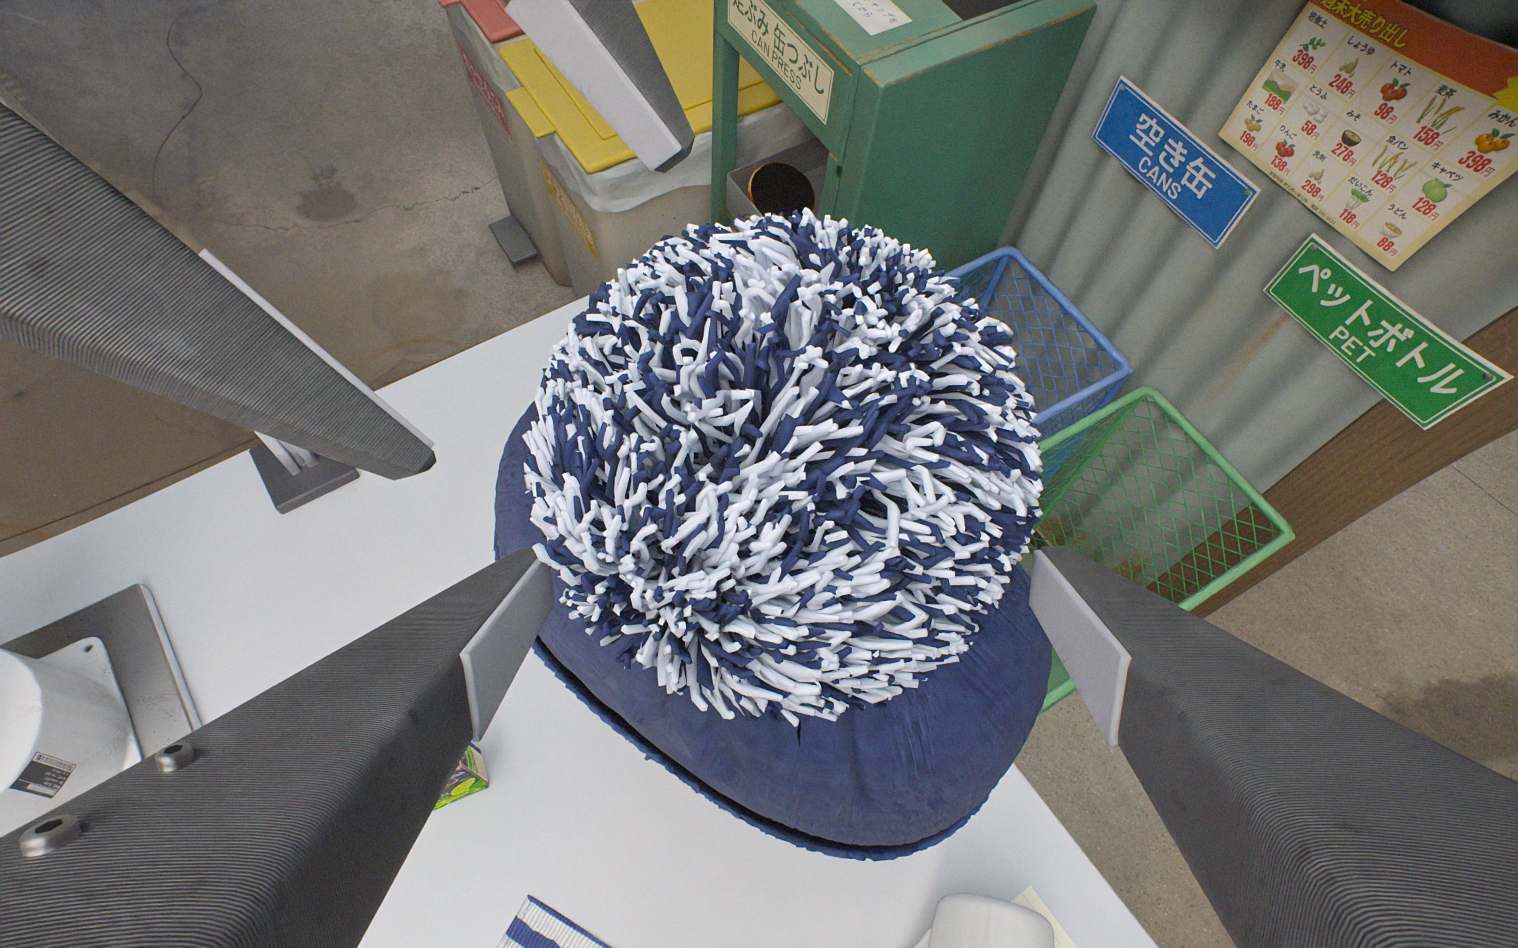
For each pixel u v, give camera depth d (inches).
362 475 24.83
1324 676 55.80
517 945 19.29
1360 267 31.53
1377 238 29.92
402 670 3.99
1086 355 46.23
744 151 48.00
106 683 20.92
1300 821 2.84
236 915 2.55
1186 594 44.31
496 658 4.59
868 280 4.67
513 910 19.70
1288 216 32.47
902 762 7.14
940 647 4.87
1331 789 2.98
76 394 61.75
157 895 2.61
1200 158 34.11
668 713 8.43
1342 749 3.21
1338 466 35.23
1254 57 31.15
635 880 20.11
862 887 20.25
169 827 2.91
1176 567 46.65
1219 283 36.32
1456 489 63.05
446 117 77.15
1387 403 32.28
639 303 4.79
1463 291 29.39
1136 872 49.66
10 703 17.99
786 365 4.59
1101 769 52.36
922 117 33.23
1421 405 31.16
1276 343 35.70
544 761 21.28
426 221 71.10
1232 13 31.51
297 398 4.38
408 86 78.93
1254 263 34.65
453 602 4.76
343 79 79.02
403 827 3.57
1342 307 31.91
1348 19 28.09
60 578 22.98
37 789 17.87
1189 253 37.12
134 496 58.15
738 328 4.71
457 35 56.25
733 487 4.60
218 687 21.78
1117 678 4.08
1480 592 59.19
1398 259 29.68
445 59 80.95
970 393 4.98
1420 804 2.92
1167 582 47.86
